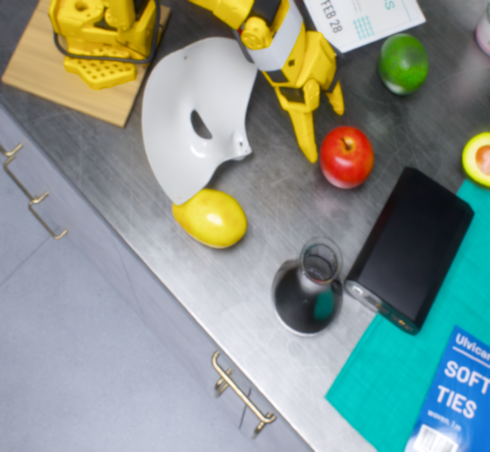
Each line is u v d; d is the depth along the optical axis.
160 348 1.652
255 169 0.840
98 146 0.827
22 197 1.739
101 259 1.378
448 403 0.745
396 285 0.759
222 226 0.760
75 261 1.700
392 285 0.758
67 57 0.834
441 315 0.802
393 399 0.763
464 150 0.844
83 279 1.687
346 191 0.844
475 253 0.834
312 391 0.758
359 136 0.803
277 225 0.819
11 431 1.551
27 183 1.531
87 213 1.093
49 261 1.692
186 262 0.791
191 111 0.857
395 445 0.746
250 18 0.668
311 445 0.739
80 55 0.803
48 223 1.724
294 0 0.932
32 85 0.834
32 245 1.701
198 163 0.800
